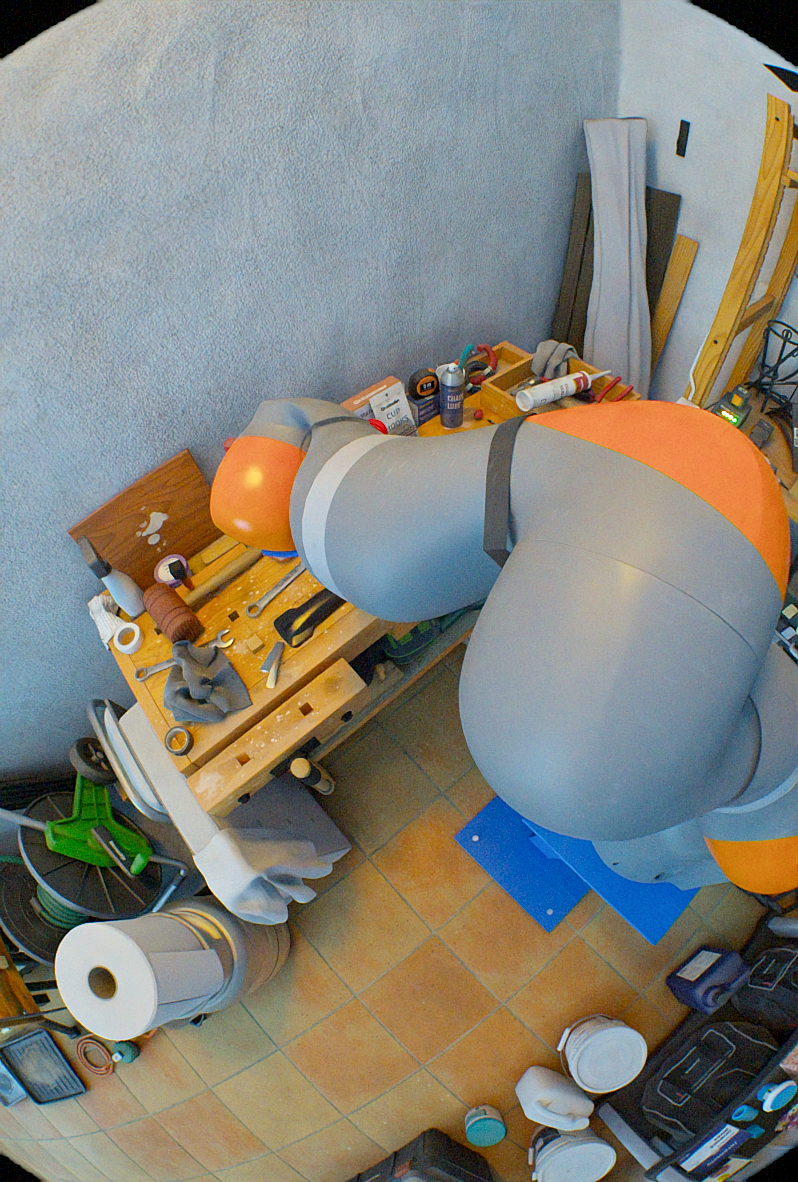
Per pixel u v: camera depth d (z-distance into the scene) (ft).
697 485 0.566
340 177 2.354
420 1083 3.578
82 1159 2.443
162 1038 3.814
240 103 1.654
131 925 2.401
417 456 0.942
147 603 2.929
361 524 0.989
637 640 0.541
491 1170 2.882
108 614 3.093
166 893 3.694
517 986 4.047
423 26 1.631
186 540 3.421
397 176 2.558
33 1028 3.659
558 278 4.375
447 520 0.901
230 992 2.972
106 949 2.153
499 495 0.810
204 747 2.669
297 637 2.929
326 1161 3.047
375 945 4.363
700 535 0.543
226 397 3.044
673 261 3.799
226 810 2.667
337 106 1.947
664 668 0.533
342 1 1.264
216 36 1.194
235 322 2.687
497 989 4.051
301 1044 3.842
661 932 2.144
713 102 2.122
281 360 3.134
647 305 3.907
